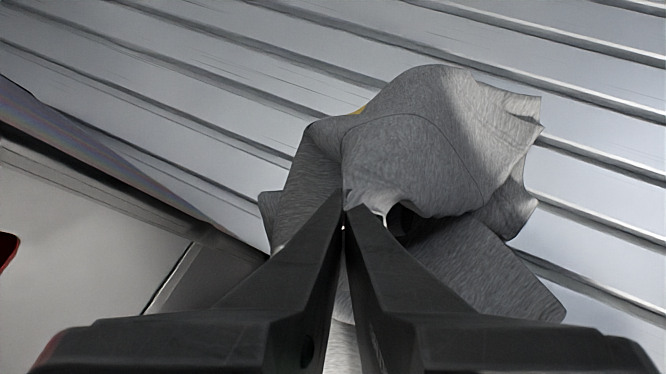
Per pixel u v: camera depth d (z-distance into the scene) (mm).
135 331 51
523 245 267
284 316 60
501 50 312
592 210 266
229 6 375
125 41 385
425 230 246
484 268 234
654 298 244
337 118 251
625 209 262
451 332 51
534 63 304
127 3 410
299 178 271
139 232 154
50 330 141
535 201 264
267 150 329
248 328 51
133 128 352
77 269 138
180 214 169
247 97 355
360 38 338
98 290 151
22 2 427
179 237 177
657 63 295
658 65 296
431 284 80
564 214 279
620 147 275
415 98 236
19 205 110
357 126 205
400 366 62
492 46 315
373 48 333
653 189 263
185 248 185
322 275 89
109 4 403
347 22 347
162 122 348
